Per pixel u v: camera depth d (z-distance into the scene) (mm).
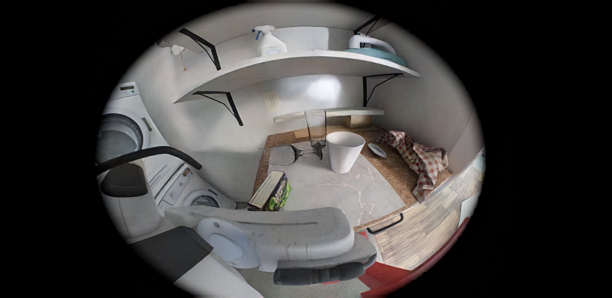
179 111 356
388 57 110
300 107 448
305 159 306
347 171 225
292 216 86
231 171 735
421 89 129
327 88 378
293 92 392
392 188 157
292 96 406
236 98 384
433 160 112
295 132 473
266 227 67
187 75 229
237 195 1031
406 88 188
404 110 256
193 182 618
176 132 441
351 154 173
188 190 544
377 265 137
